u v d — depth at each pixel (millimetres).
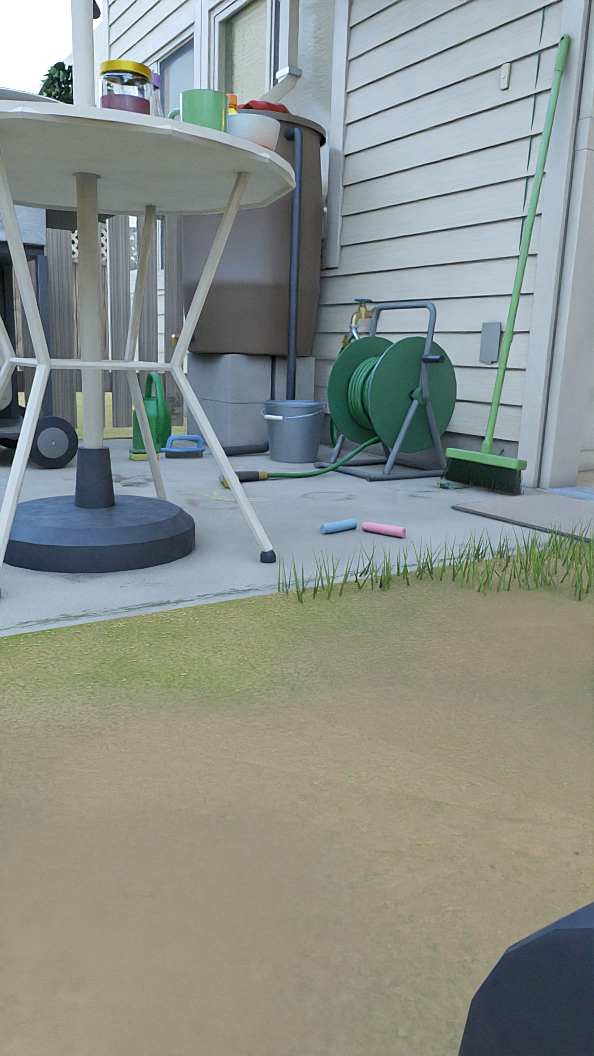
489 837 648
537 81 2283
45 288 2391
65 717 834
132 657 1002
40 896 561
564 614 1227
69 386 3186
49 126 1089
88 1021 458
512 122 2377
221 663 992
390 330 2948
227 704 878
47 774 723
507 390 2494
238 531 1718
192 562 1456
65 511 1475
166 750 773
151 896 567
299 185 2819
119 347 3264
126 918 542
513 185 2402
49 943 517
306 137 2906
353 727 831
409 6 2707
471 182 2536
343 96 3040
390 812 679
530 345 2384
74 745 777
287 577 1381
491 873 603
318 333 3370
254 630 1113
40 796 687
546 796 712
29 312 1250
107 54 5070
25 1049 439
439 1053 447
